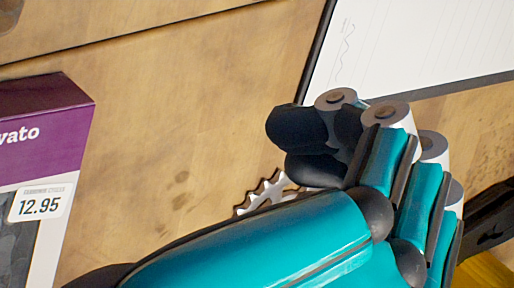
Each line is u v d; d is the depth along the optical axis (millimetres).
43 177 506
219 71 574
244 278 210
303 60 608
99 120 543
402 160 233
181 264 210
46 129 493
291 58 601
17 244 535
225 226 215
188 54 555
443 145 251
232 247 212
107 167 562
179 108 571
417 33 647
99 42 522
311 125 251
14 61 497
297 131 252
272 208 218
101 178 563
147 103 556
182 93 566
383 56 639
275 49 590
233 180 624
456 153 744
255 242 212
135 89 546
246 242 212
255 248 212
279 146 255
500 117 754
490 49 699
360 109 245
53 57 508
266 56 589
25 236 535
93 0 504
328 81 621
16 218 508
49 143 498
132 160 570
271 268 212
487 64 705
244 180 629
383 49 636
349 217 216
